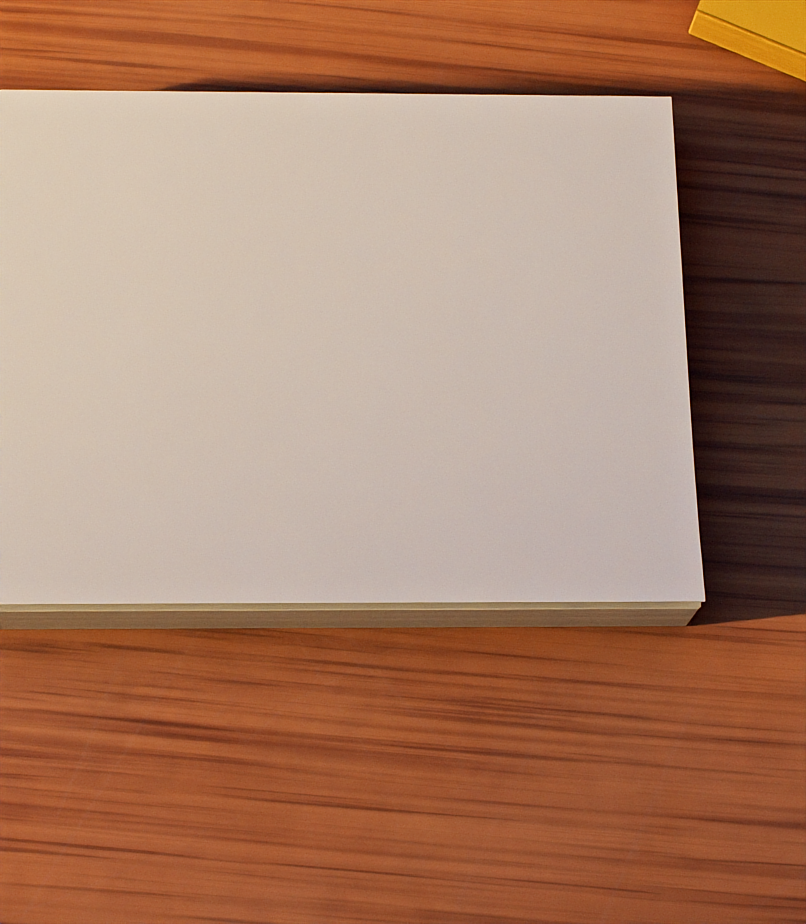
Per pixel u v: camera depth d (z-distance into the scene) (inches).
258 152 14.61
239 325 14.29
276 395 14.18
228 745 14.01
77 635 14.14
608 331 14.43
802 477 14.71
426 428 14.18
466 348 14.34
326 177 14.59
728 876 13.99
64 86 15.13
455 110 14.78
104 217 14.43
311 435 14.12
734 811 14.10
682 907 13.92
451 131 14.74
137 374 14.16
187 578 13.75
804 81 15.48
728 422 14.78
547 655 14.29
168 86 15.18
